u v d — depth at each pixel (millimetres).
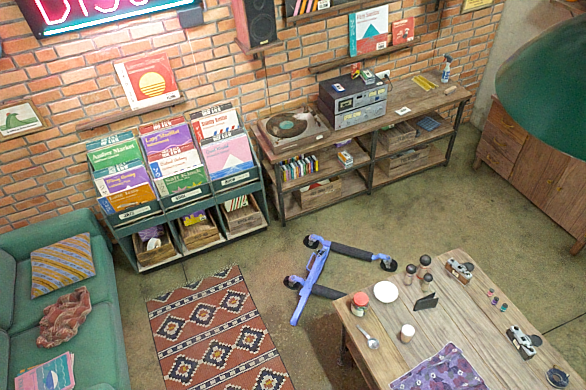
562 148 549
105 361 2243
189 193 2757
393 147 3275
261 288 2987
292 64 2902
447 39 3313
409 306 2027
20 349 2328
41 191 2790
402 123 3531
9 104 2327
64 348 2314
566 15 2883
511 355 1825
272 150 2818
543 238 3103
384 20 2932
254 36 2426
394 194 3533
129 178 2637
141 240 3217
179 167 2730
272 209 3517
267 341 2698
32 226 2759
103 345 2308
